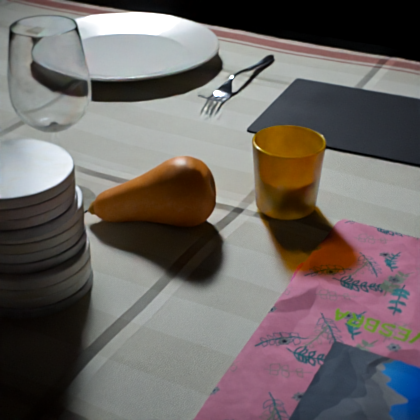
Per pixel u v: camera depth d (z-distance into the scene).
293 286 0.697
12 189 0.622
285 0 3.461
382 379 0.601
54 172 0.646
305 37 3.483
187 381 0.606
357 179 0.872
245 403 0.579
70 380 0.606
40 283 0.655
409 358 0.621
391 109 1.021
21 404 0.585
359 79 1.112
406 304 0.678
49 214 0.635
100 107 1.029
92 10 1.355
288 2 3.459
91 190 0.849
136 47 1.194
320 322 0.657
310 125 0.980
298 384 0.596
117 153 0.921
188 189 0.748
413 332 0.647
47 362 0.623
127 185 0.777
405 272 0.718
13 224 0.623
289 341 0.637
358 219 0.803
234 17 3.523
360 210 0.817
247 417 0.569
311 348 0.630
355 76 1.121
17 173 0.644
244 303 0.687
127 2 2.821
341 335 0.644
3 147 0.682
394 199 0.836
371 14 3.311
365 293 0.691
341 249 0.752
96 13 1.344
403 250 0.754
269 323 0.655
